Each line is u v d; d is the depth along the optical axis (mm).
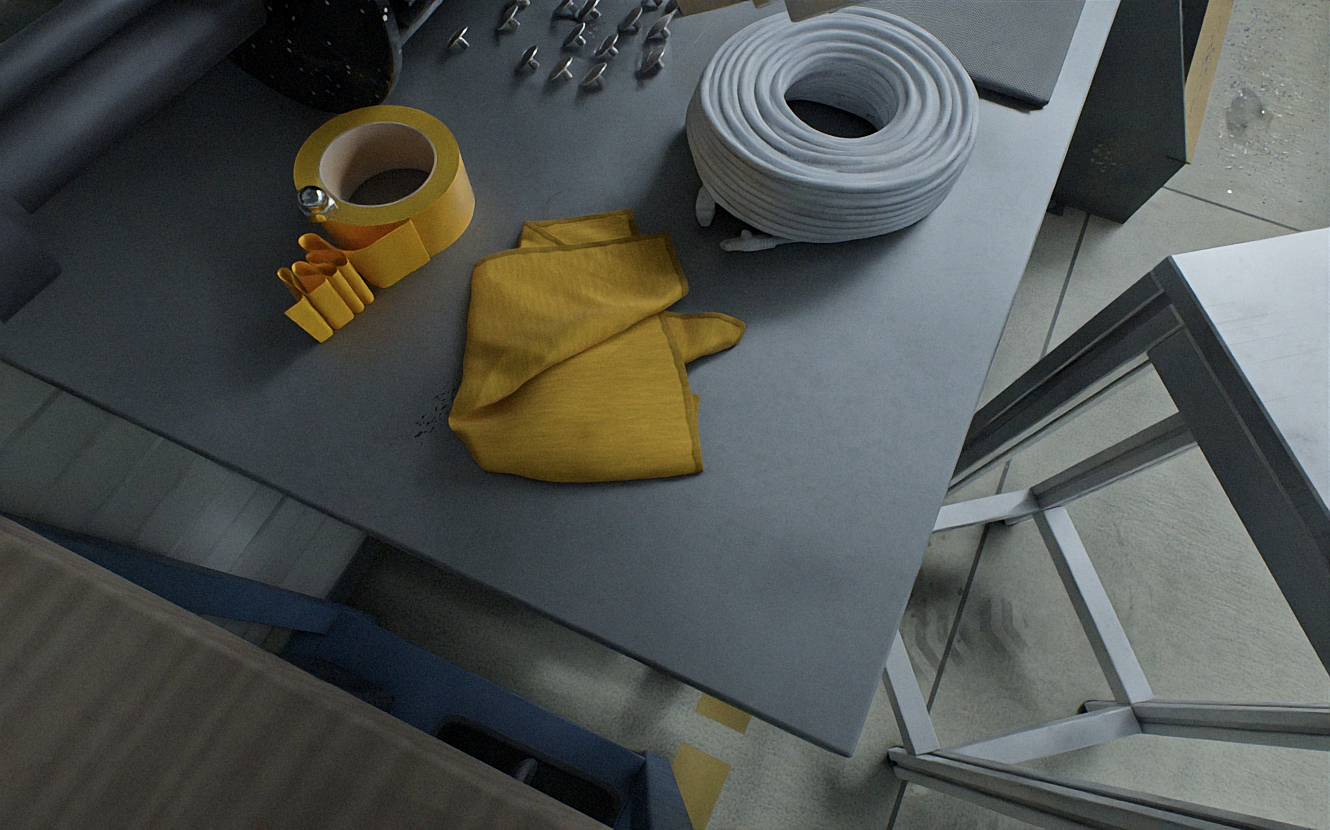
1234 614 1201
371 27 406
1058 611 1200
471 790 300
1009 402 593
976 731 1126
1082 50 529
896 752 1056
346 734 307
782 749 1113
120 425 627
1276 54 1719
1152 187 1412
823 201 409
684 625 365
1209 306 397
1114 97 1287
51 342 424
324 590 1115
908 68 445
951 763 882
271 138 488
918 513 389
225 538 832
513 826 295
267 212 463
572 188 474
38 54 332
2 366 511
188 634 323
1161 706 956
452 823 295
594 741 962
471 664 1157
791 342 430
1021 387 573
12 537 341
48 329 428
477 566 375
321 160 428
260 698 313
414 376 418
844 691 353
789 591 372
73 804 296
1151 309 439
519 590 371
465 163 481
